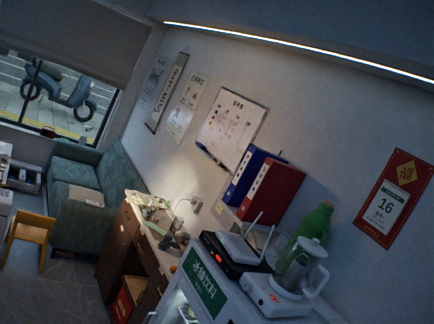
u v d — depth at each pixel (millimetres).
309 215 1396
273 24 1669
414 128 1232
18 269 2383
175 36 3520
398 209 1196
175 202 2596
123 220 2482
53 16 3197
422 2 991
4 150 3054
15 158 3668
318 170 1590
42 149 3765
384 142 1334
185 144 2705
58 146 3655
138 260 2360
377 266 1219
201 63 2856
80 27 3360
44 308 2172
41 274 2469
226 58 2545
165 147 2981
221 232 1341
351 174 1433
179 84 3097
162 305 1405
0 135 3490
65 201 2550
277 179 1563
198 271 1259
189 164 2574
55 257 2744
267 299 1054
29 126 3646
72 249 2702
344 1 1300
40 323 2033
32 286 2303
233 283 1168
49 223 2335
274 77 2030
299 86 1835
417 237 1119
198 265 1269
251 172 1673
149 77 3791
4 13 2974
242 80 2297
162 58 3629
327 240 1446
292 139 1782
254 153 1632
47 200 3506
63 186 3087
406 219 1171
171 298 1388
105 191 3430
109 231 2771
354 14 1242
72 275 2646
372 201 1299
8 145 3195
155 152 3123
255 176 1695
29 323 1984
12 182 3333
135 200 2441
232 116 2262
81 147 3793
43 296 2272
